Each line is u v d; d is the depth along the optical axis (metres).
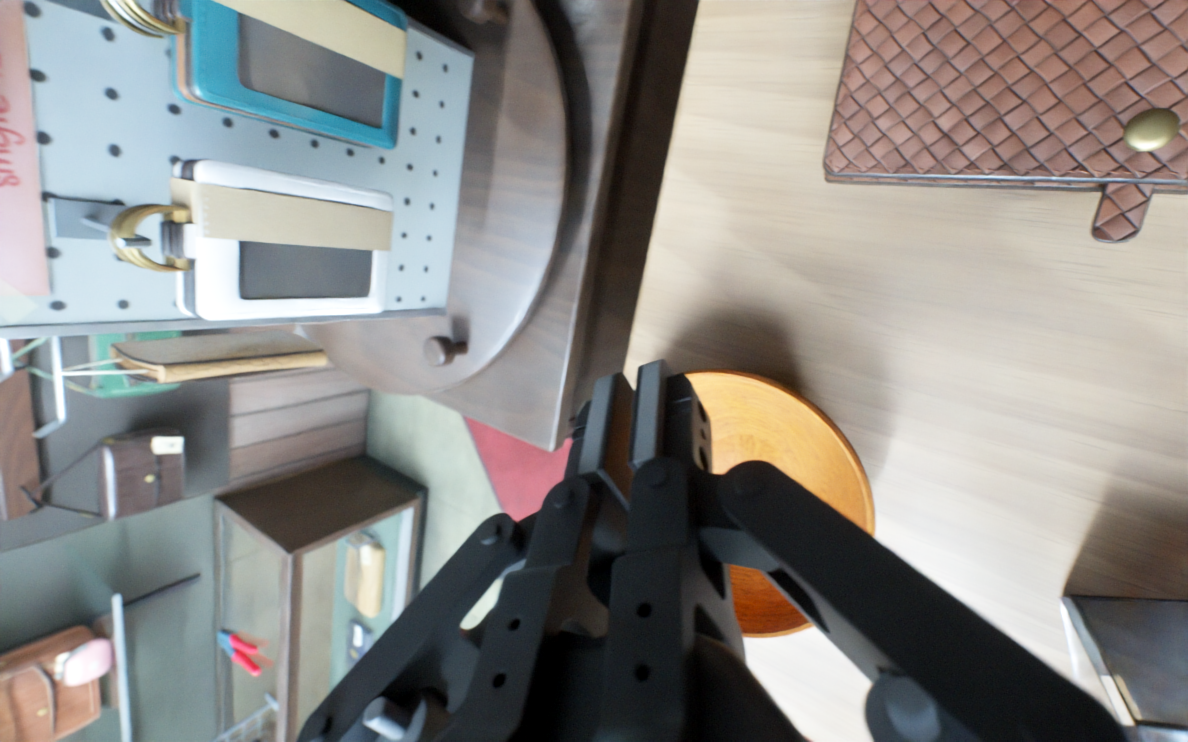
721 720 0.071
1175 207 0.183
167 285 0.287
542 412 0.489
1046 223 0.200
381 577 1.736
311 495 1.558
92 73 0.239
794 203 0.245
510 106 0.402
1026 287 0.206
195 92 0.228
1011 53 0.182
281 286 0.280
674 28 0.468
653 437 0.118
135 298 0.276
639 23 0.410
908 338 0.229
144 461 1.195
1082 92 0.175
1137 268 0.189
